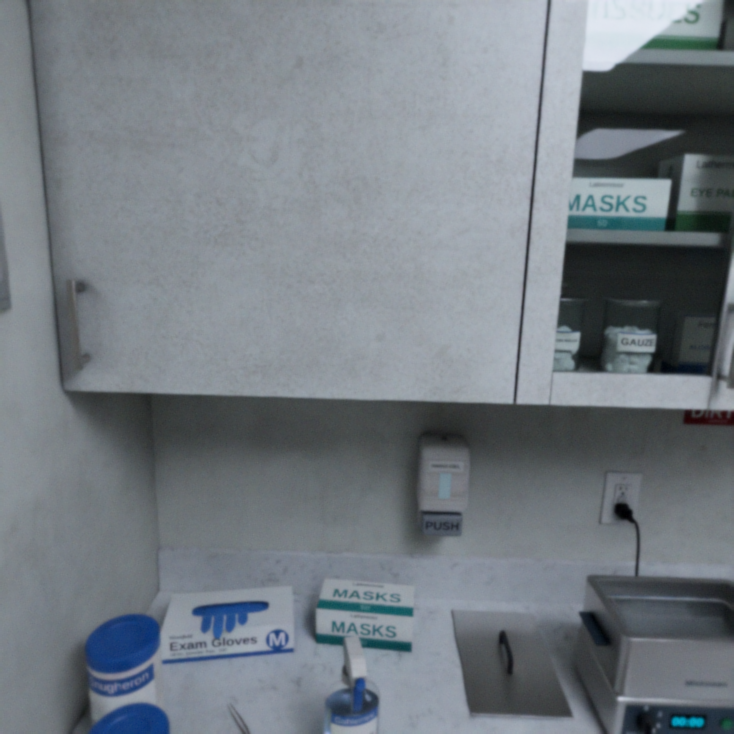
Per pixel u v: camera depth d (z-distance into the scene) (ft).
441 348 2.666
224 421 3.900
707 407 2.711
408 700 3.181
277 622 3.485
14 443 2.387
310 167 2.501
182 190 2.528
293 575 4.072
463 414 3.868
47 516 2.650
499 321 2.635
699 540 4.045
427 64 2.406
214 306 2.637
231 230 2.563
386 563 4.042
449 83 2.421
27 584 2.508
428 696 3.213
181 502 4.033
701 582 3.276
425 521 3.719
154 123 2.470
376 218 2.543
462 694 3.234
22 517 2.457
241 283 2.613
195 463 3.969
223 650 3.444
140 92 2.444
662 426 3.868
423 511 3.841
